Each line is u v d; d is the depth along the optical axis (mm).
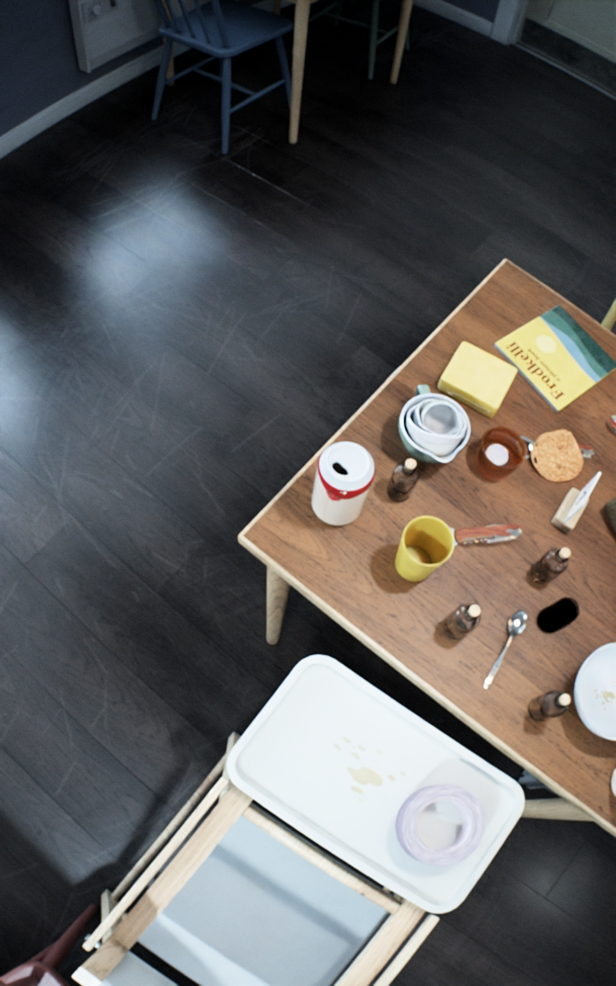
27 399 1994
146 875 856
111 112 2585
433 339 1240
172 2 2410
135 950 1409
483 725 970
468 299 1287
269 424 1997
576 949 1437
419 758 957
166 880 875
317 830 908
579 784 935
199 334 2113
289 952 980
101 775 1586
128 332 2106
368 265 2265
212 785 1596
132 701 1667
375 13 2471
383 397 1183
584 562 1081
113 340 2091
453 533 1080
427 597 1046
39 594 1761
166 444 1956
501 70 2903
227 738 1645
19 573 1780
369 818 919
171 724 1650
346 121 2606
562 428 1180
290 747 956
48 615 1740
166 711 1663
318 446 1977
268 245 2279
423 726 965
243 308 2162
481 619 1035
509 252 2341
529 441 1156
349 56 2846
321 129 2572
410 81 2780
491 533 1076
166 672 1702
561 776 940
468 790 939
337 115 2621
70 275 2194
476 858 897
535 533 1097
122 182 2392
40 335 2090
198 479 1917
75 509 1863
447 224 2376
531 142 2648
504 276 1318
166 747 1626
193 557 1828
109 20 2247
